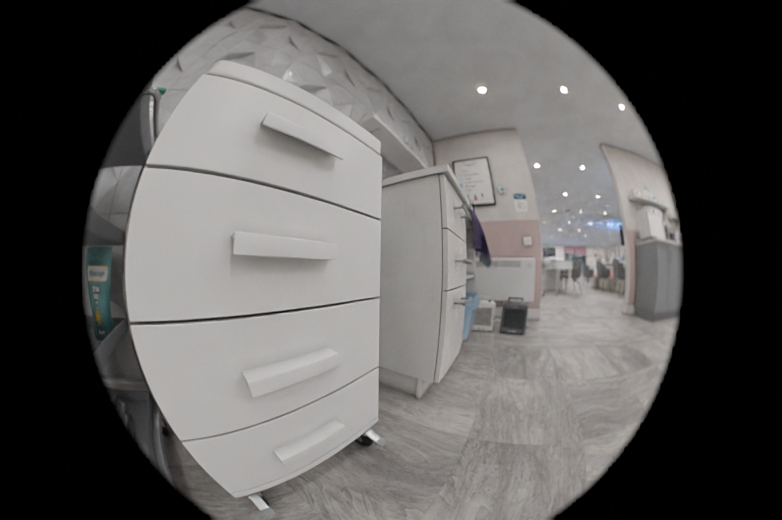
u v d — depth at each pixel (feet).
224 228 0.492
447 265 1.808
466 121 5.219
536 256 4.852
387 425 1.493
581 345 2.240
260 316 0.621
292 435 0.640
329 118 0.822
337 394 0.928
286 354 0.699
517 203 5.162
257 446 0.464
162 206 0.270
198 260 0.416
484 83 3.070
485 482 0.576
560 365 1.918
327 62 2.132
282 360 0.680
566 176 6.378
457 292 2.188
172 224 0.318
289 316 0.726
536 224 4.799
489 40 1.289
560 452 0.463
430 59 2.635
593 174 4.699
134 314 0.178
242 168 0.511
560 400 1.166
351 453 1.078
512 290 5.156
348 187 0.995
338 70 2.379
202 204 0.407
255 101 0.454
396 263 2.151
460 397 1.885
